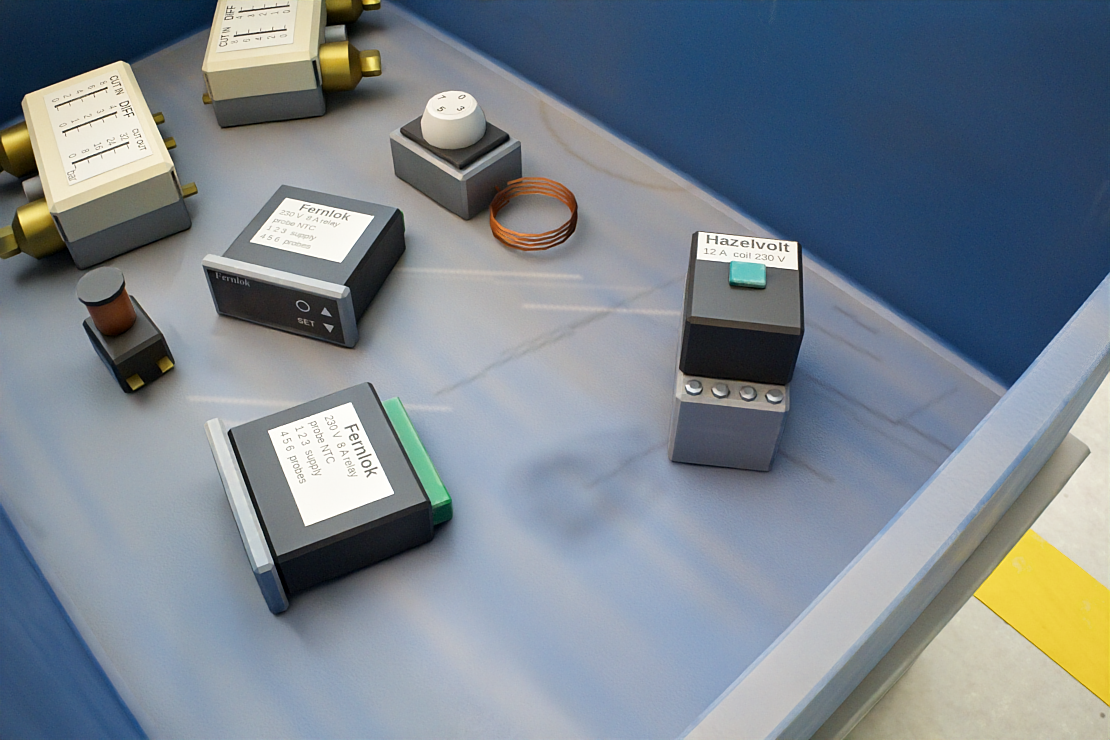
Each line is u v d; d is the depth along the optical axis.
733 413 0.393
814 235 0.494
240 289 0.461
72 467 0.424
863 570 0.150
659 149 0.548
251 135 0.577
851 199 0.463
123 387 0.446
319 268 0.459
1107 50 0.328
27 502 0.412
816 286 0.492
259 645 0.371
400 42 0.640
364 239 0.473
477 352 0.465
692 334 0.378
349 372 0.458
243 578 0.389
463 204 0.515
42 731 0.198
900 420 0.438
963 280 0.436
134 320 0.448
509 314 0.481
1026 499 0.415
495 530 0.404
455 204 0.520
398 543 0.389
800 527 0.403
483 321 0.478
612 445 0.431
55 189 0.478
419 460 0.406
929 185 0.423
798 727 0.254
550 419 0.440
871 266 0.475
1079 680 0.589
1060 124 0.359
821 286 0.492
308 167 0.556
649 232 0.518
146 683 0.359
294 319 0.463
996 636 0.612
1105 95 0.338
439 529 0.404
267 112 0.578
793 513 0.408
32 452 0.429
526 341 0.470
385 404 0.425
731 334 0.374
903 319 0.475
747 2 0.445
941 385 0.451
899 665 0.368
